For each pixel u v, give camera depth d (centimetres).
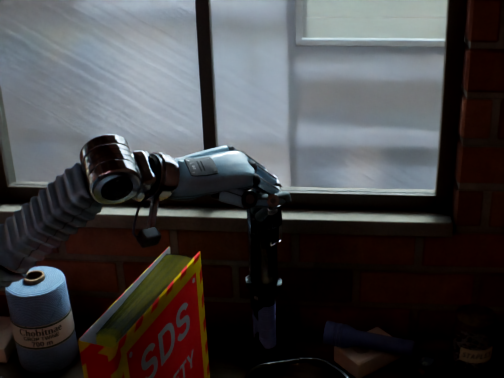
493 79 115.7
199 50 124.0
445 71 120.3
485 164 121.9
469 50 114.7
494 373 124.6
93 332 89.2
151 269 103.0
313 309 137.5
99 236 136.9
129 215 132.9
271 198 98.2
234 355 132.7
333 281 134.5
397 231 127.6
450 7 115.9
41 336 123.7
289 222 129.4
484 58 114.5
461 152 121.8
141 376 91.8
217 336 138.5
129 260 138.5
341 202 132.3
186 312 103.6
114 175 85.4
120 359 85.9
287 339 136.9
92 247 138.1
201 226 131.9
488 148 120.7
